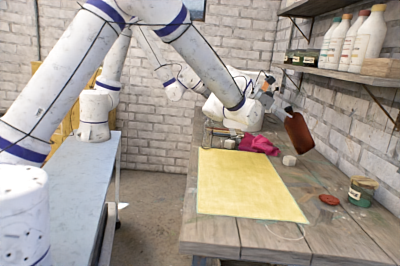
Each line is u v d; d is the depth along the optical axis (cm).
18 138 69.6
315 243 77.4
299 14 180.9
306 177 120.7
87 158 144.8
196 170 116.1
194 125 186.9
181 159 312.8
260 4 271.3
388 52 110.2
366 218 93.2
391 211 99.7
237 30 277.4
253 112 107.5
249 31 277.6
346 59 113.5
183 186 289.5
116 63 178.9
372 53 101.1
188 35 81.4
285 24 248.4
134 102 297.3
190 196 95.0
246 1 270.6
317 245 76.6
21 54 286.4
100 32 76.0
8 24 279.4
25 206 55.7
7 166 64.4
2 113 280.7
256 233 78.9
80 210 100.4
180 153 310.8
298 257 73.8
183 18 77.2
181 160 313.0
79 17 76.7
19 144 69.7
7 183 57.3
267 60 284.7
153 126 303.7
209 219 83.1
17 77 292.0
